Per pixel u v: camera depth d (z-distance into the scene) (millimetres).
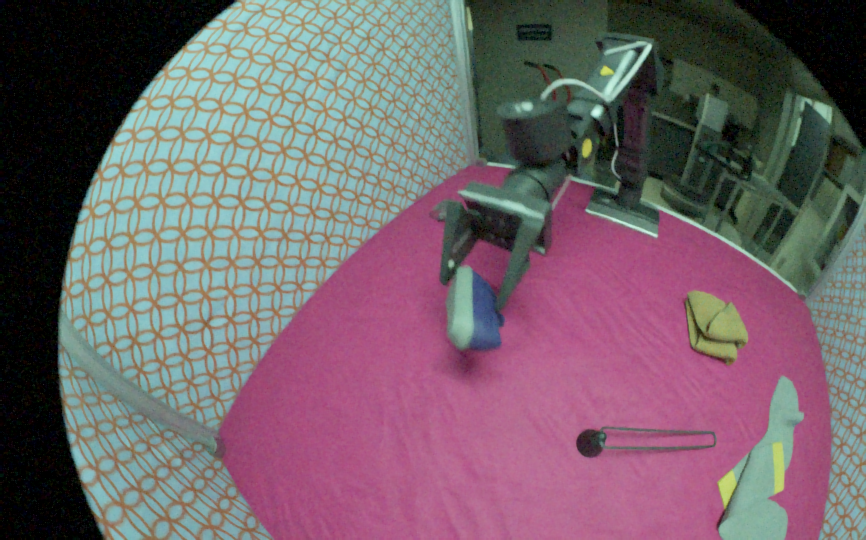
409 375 364
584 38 779
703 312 354
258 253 322
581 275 444
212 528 140
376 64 282
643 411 311
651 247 486
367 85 307
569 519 253
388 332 406
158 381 182
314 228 409
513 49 1056
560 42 881
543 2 579
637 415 310
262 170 252
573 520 251
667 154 2042
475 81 1417
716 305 356
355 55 231
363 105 336
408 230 554
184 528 93
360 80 286
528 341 380
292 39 109
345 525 255
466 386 351
